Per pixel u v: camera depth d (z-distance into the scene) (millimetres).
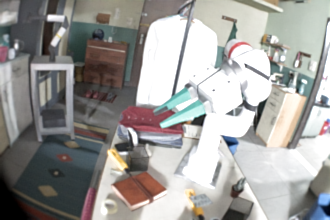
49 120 1552
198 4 3590
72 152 1571
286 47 2978
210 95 360
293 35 2949
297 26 2846
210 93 364
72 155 1531
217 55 3950
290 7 3051
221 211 589
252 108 678
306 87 2513
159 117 1080
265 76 416
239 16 3776
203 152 744
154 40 1276
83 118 2241
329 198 1047
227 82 376
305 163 2238
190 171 765
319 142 2988
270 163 2188
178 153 917
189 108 370
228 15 3739
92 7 3263
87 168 1453
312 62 2396
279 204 1455
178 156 893
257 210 602
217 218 505
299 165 2183
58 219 804
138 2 3402
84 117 2272
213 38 1303
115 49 3264
